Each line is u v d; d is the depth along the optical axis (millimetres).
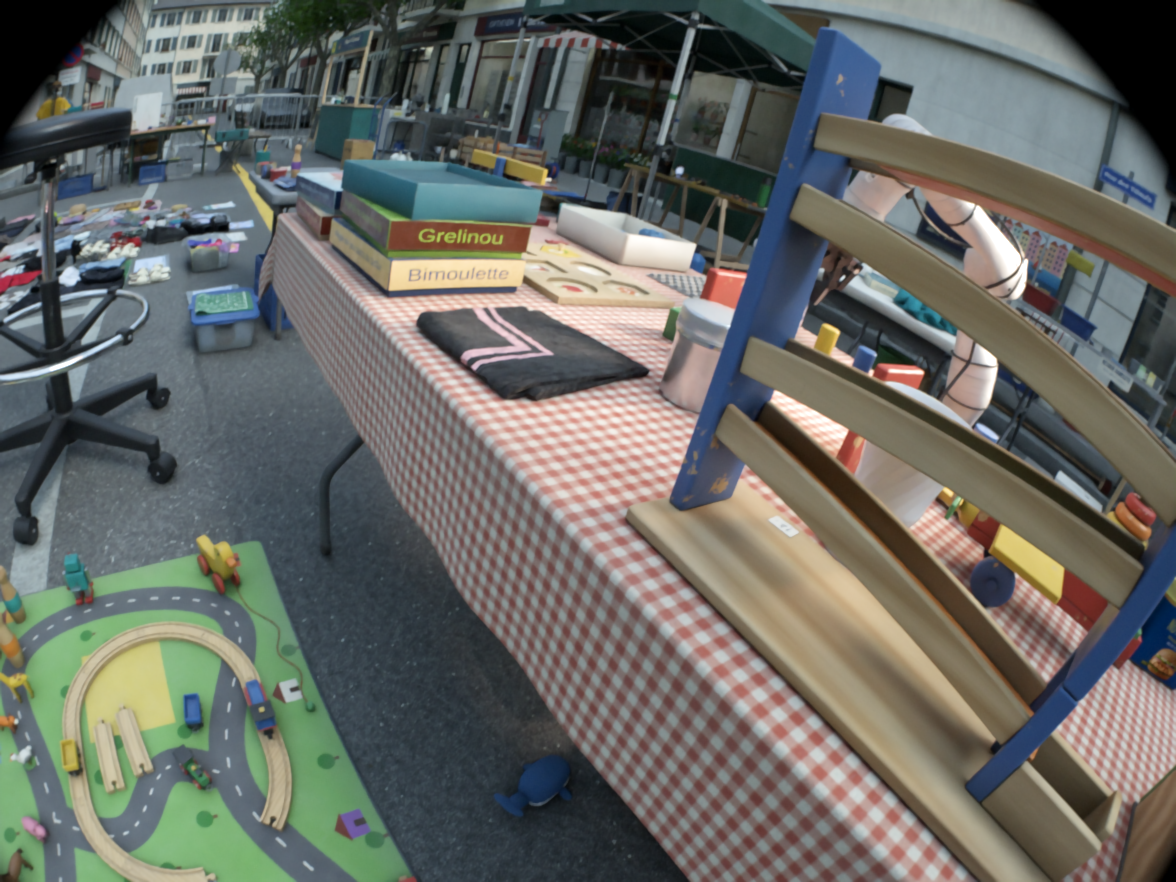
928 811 256
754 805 313
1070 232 186
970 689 266
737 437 374
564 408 539
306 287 854
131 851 676
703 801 347
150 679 949
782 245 317
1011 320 219
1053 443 3538
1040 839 223
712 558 388
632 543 404
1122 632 189
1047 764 260
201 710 929
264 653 1091
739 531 421
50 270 1026
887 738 291
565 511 416
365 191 717
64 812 664
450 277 712
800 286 349
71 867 596
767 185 4106
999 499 243
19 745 707
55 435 1200
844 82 260
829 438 637
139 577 1129
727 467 423
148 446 1329
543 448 475
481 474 487
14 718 710
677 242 1100
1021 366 220
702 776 344
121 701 885
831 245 800
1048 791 223
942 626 278
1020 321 215
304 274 859
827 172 299
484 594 516
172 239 3206
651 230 1180
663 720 364
